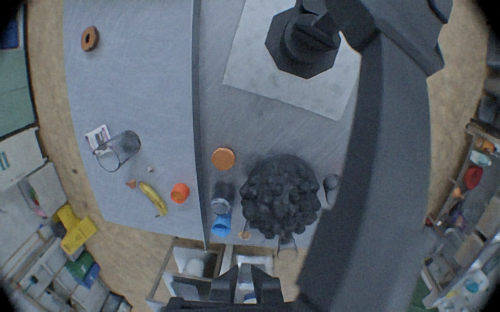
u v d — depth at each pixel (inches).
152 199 28.75
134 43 20.19
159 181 28.95
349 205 2.57
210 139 25.43
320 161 25.75
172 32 19.67
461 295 45.26
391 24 2.98
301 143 24.86
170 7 18.24
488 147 41.57
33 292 59.83
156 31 19.58
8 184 46.98
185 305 5.83
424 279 78.82
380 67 2.91
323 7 15.40
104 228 90.10
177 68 21.64
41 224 73.88
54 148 69.80
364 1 3.05
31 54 49.03
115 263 106.60
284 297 105.49
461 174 54.47
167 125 24.92
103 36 19.55
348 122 23.14
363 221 2.04
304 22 12.56
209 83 22.32
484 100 44.23
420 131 2.80
